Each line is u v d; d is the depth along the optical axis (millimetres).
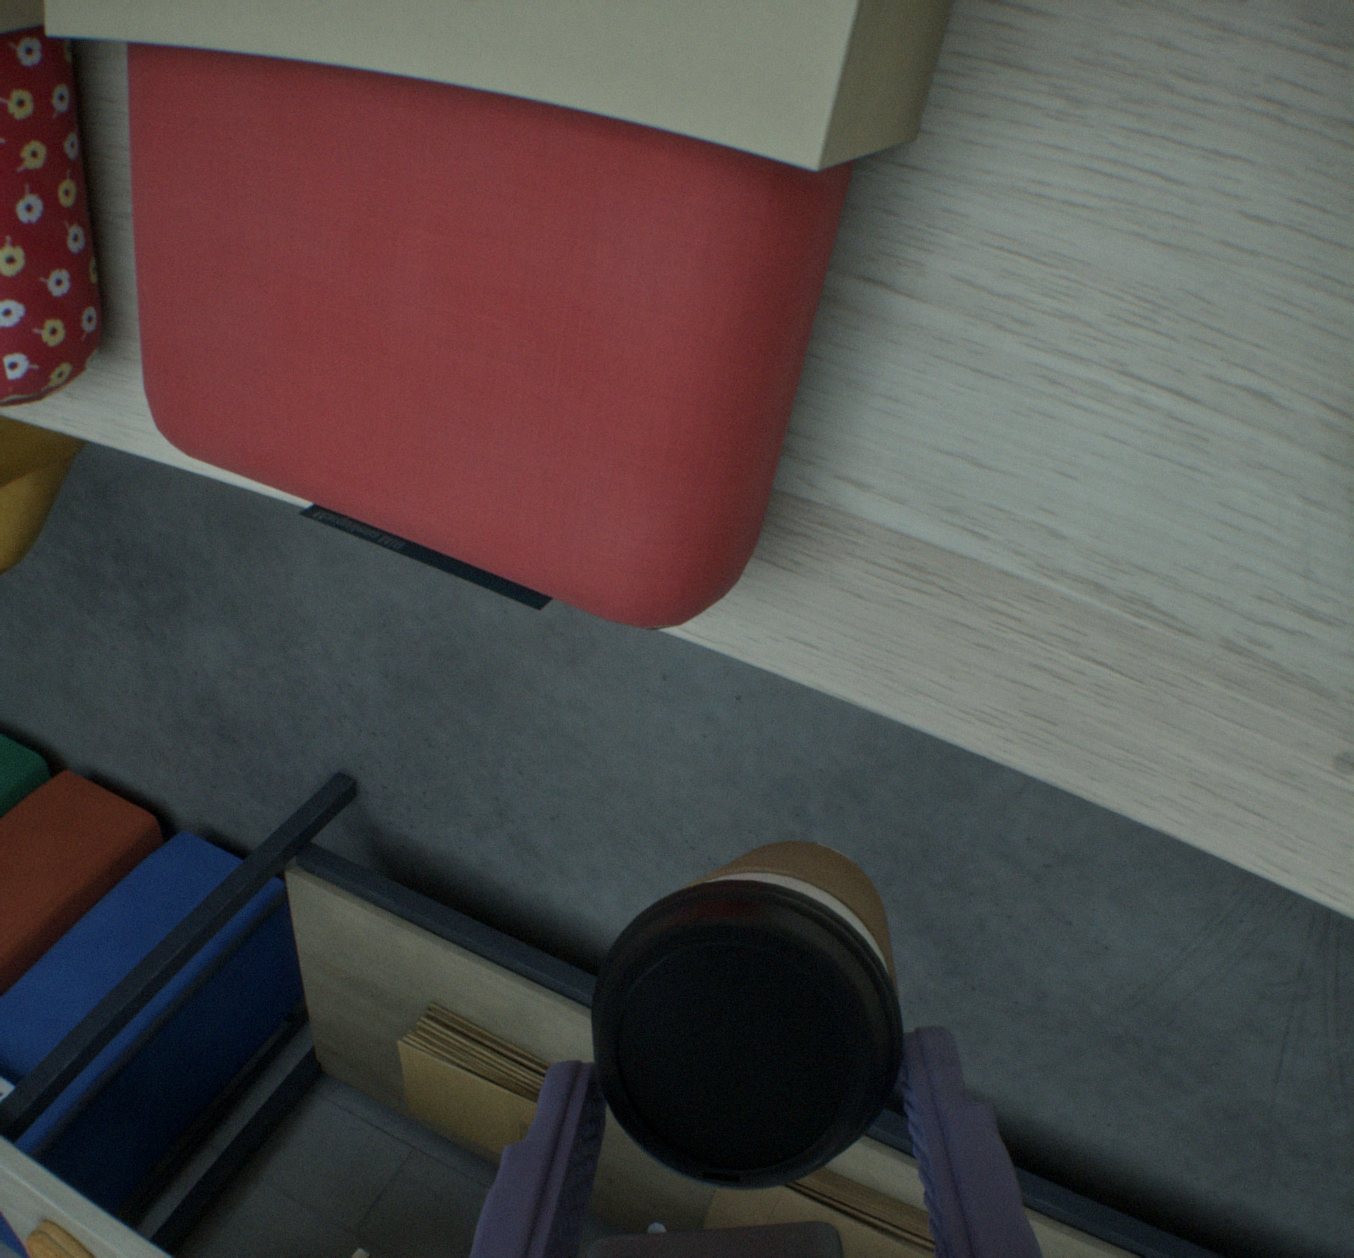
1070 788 330
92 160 333
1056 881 1447
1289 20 181
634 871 1799
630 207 215
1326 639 264
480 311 245
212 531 1744
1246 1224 1668
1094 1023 1564
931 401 277
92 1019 1562
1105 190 224
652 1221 2069
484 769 1808
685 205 211
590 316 235
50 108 295
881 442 290
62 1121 1726
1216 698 290
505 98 209
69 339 348
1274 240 213
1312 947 1318
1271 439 241
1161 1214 1743
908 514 300
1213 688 289
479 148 219
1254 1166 1586
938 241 249
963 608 310
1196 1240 1743
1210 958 1404
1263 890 1306
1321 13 177
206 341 284
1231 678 284
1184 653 287
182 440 314
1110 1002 1527
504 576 302
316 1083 2330
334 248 250
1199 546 267
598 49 187
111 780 2377
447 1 190
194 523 1751
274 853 1830
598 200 217
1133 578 281
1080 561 285
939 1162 198
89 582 1977
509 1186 210
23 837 2171
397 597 1658
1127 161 217
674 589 280
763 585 335
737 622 348
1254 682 282
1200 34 191
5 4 254
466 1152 2264
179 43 217
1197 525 264
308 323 267
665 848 1736
